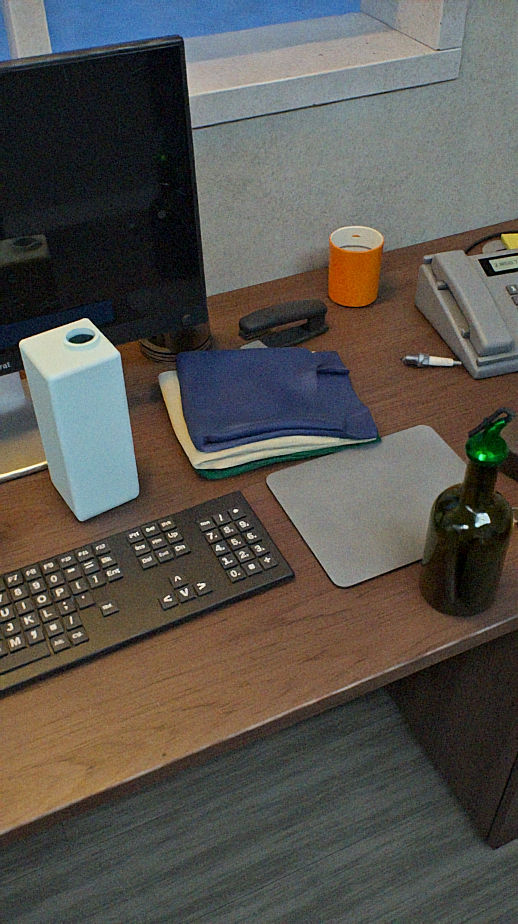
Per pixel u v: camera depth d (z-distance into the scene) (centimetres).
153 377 119.4
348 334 126.5
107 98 89.7
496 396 115.5
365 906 138.6
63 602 88.7
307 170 130.1
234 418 108.2
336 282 129.7
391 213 141.8
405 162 136.7
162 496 102.4
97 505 98.6
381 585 92.1
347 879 141.7
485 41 129.5
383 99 128.2
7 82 84.9
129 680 83.9
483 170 144.4
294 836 147.0
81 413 89.8
